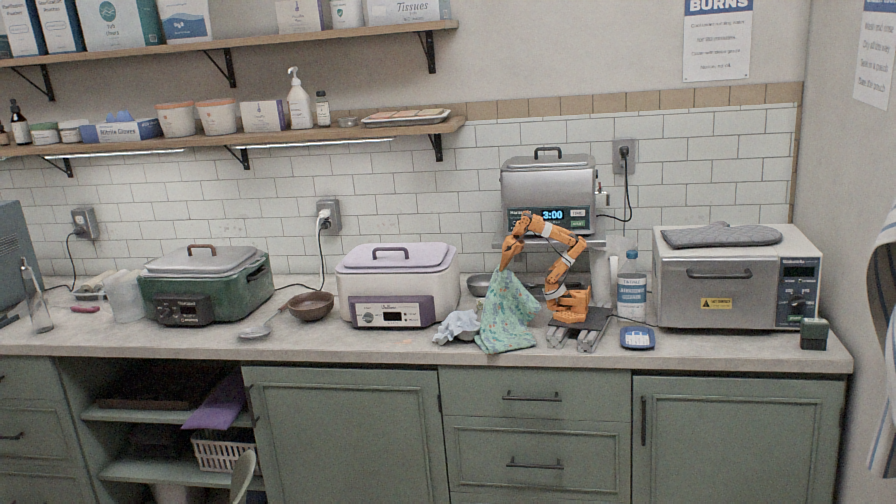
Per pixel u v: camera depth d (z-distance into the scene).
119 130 2.259
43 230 2.677
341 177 2.351
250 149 2.385
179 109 2.216
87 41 2.215
